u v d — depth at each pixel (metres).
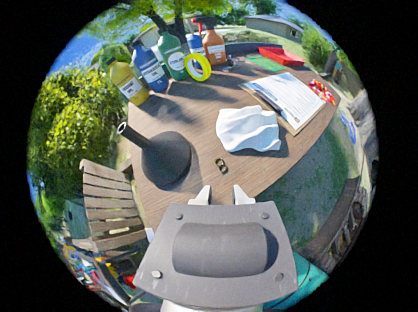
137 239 0.716
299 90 0.225
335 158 0.702
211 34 0.215
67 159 0.664
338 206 0.432
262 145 0.190
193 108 0.275
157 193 0.214
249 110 0.204
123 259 0.631
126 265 0.546
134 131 0.133
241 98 0.257
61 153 0.512
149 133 0.279
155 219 0.194
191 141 0.240
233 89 0.275
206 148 0.226
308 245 0.465
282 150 0.189
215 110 0.257
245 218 0.068
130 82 0.252
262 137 0.181
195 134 0.244
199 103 0.278
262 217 0.063
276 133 0.186
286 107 0.214
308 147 0.173
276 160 0.186
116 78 0.207
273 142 0.175
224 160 0.210
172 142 0.199
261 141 0.187
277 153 0.190
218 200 0.186
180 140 0.214
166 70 0.366
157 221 0.192
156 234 0.060
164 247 0.050
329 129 0.847
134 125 0.312
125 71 0.211
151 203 0.209
